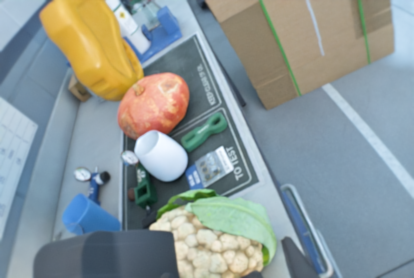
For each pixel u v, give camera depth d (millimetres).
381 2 1300
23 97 826
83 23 622
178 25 981
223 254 309
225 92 625
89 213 473
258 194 435
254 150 490
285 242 76
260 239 329
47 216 666
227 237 317
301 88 1672
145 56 957
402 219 1044
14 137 715
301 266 62
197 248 313
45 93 937
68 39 616
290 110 1697
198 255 306
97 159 741
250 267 320
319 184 1331
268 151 1605
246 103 1933
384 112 1358
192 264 308
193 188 508
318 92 1664
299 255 67
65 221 490
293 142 1552
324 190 1300
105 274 107
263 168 459
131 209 560
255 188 443
